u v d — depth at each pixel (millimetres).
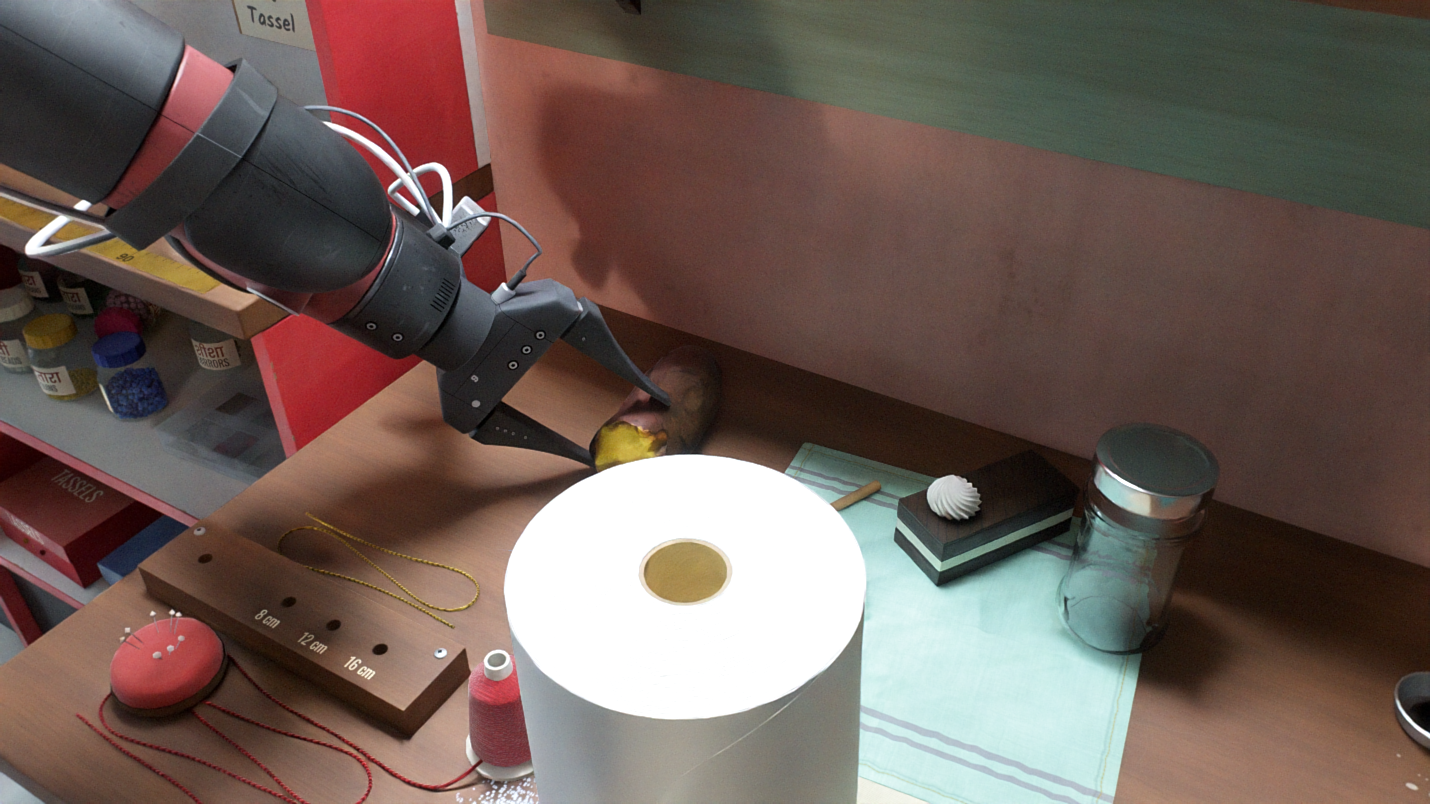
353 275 566
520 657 478
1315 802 633
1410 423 737
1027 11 706
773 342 984
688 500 540
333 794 640
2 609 1732
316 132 534
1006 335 859
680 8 833
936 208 832
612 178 978
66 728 678
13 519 1483
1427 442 738
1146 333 799
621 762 462
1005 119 750
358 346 962
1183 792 639
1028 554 792
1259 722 677
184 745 668
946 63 751
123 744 669
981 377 891
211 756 661
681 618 480
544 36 911
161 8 1144
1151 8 668
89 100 456
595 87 935
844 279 909
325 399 947
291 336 892
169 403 1279
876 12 757
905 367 924
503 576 779
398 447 894
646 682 453
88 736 673
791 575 500
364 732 675
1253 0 638
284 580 741
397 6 885
